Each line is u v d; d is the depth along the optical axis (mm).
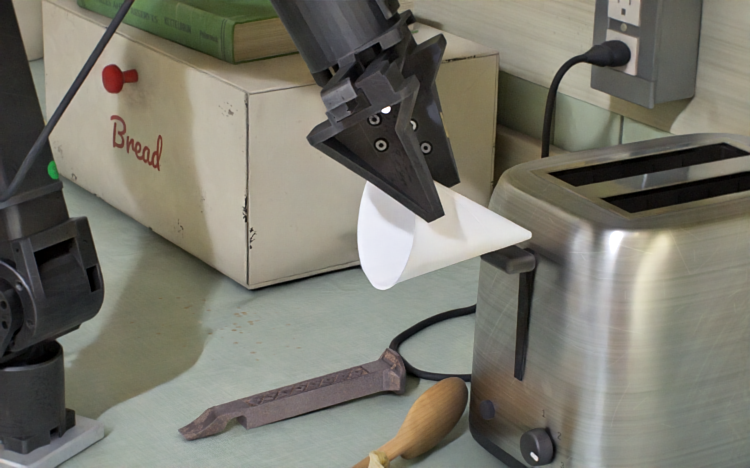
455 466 1235
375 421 1295
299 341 1422
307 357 1394
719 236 1134
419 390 1344
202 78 1498
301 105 1480
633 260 1114
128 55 1597
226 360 1386
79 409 1303
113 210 1690
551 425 1171
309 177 1507
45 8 1717
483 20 1657
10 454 1211
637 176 1204
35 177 1172
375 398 1330
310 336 1431
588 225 1126
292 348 1409
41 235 1166
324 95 936
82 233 1192
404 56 1007
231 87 1462
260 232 1495
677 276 1125
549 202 1158
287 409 1290
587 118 1567
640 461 1157
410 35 1004
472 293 1521
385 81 947
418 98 1053
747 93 1408
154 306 1481
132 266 1561
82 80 1111
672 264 1121
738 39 1405
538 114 1618
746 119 1413
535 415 1183
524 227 1170
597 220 1127
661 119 1491
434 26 1719
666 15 1409
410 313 1478
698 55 1443
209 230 1535
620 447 1151
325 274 1553
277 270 1517
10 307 1158
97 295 1201
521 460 1205
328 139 981
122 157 1643
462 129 1583
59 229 1178
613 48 1424
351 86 931
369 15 986
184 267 1561
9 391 1201
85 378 1351
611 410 1142
